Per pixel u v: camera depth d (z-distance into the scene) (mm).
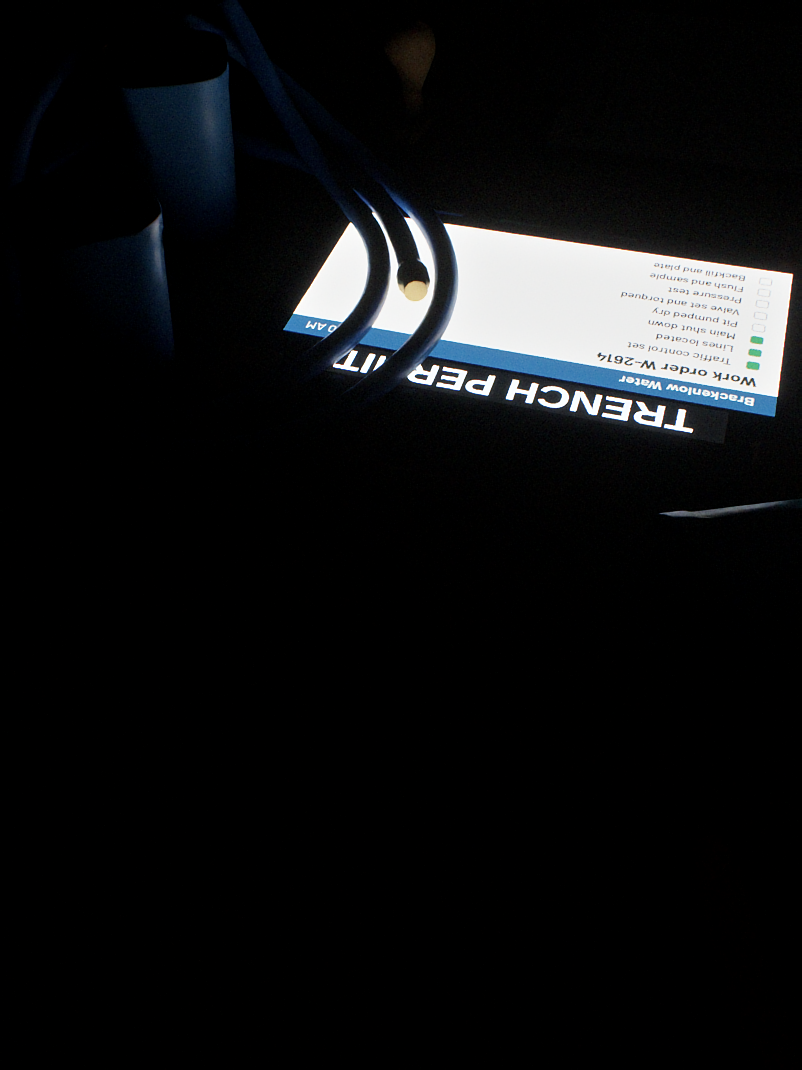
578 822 369
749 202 638
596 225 588
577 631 425
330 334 509
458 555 454
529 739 392
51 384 516
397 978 335
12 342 535
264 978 336
